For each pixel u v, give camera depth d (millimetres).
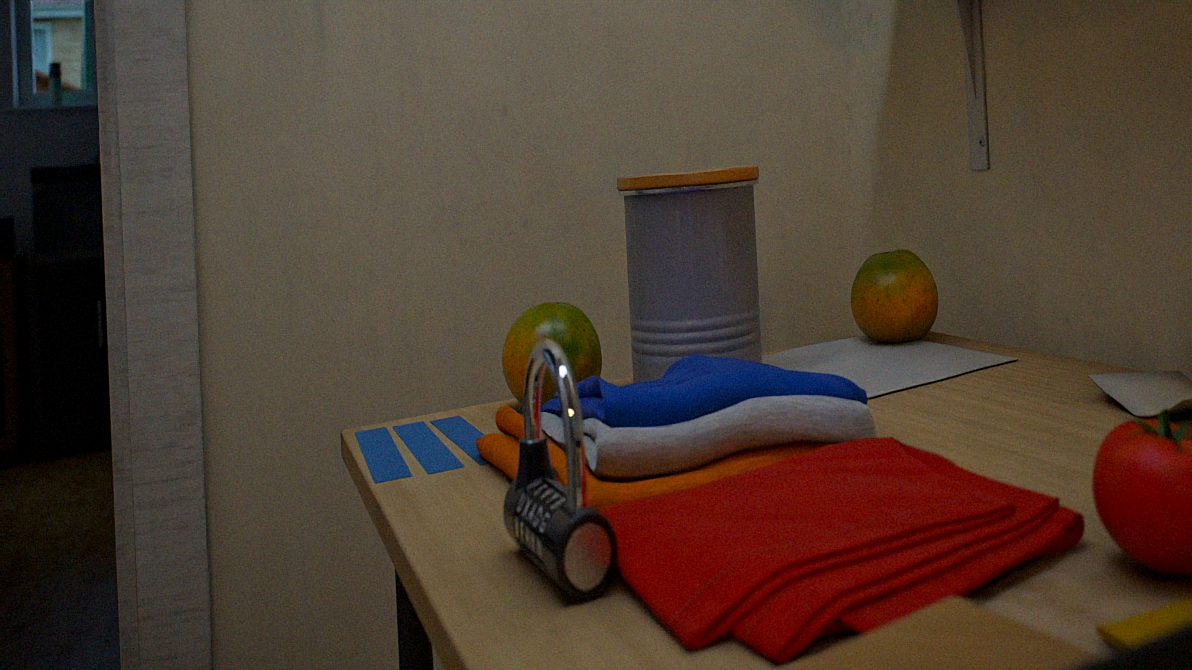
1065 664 295
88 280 5031
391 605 931
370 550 925
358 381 926
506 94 993
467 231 972
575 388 462
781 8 1127
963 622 326
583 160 1024
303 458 904
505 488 619
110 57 852
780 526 455
